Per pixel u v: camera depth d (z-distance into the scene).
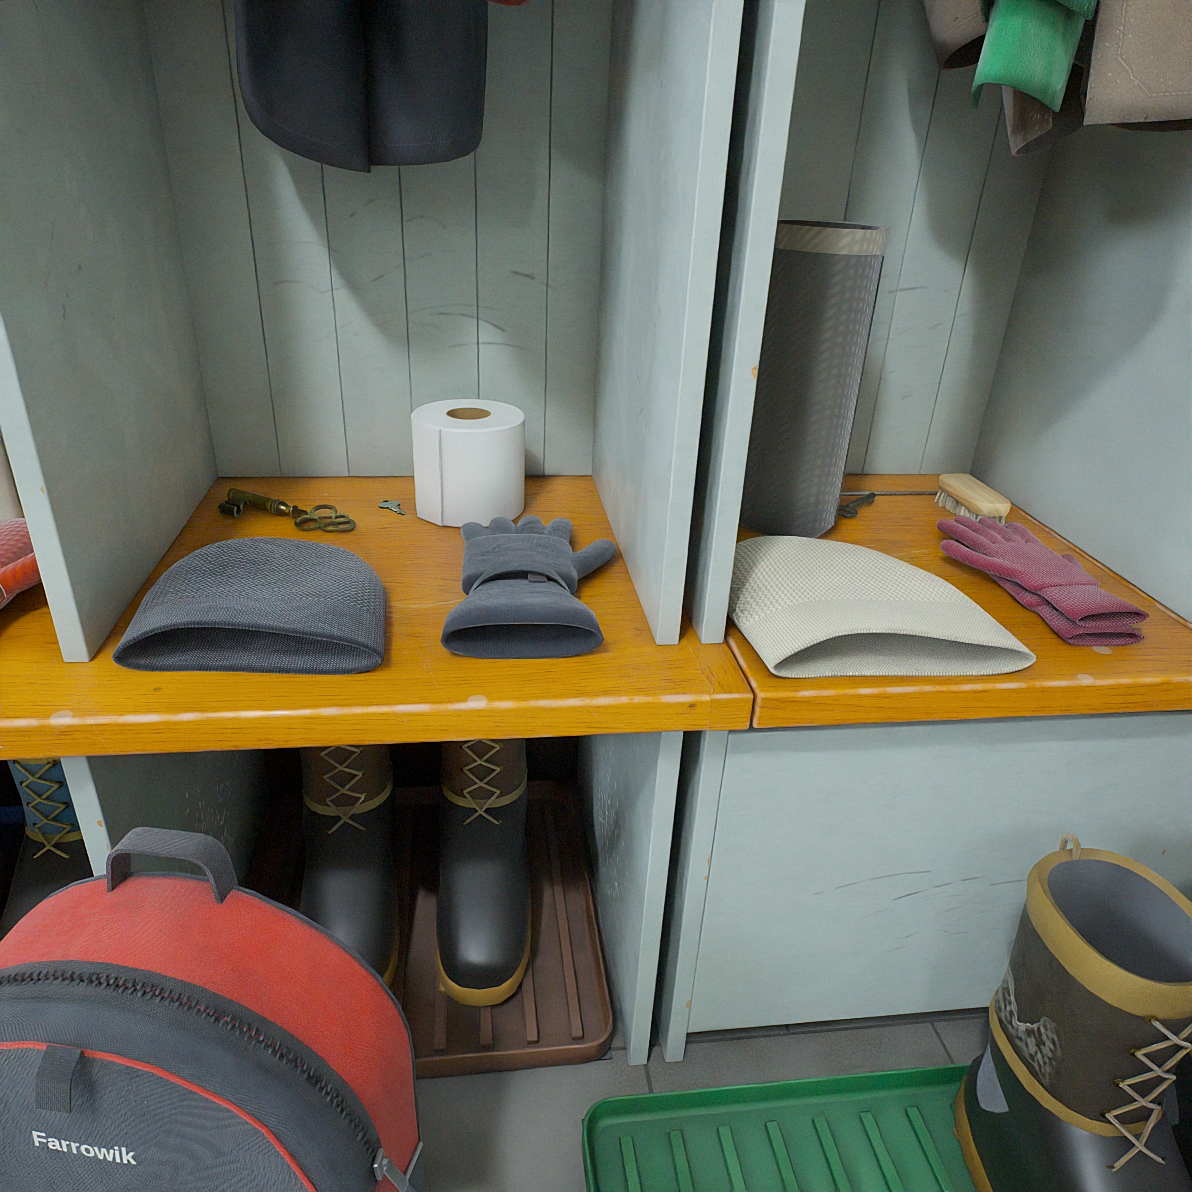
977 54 0.768
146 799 0.744
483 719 0.619
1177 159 0.766
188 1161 0.480
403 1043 0.578
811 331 0.792
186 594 0.669
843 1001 0.863
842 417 0.828
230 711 0.595
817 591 0.716
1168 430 0.783
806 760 0.715
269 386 0.944
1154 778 0.774
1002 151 0.926
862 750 0.718
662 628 0.687
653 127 0.661
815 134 0.896
